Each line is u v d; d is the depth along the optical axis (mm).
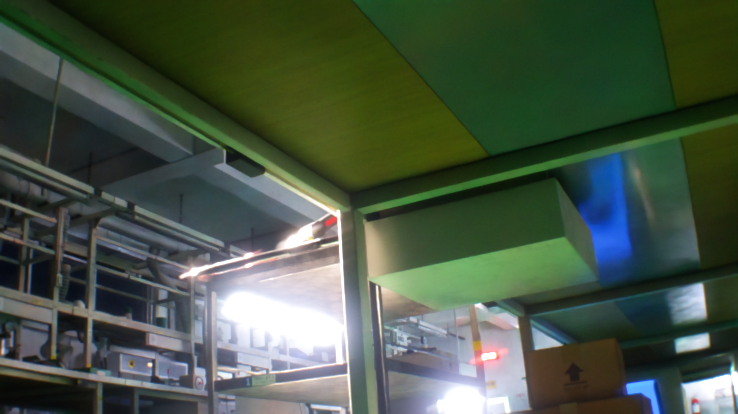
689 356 4842
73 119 6458
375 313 1883
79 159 7251
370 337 1423
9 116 6275
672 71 1111
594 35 1006
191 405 4641
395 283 1578
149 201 8460
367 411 1345
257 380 2002
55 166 7354
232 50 985
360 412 1351
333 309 2498
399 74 1079
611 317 3086
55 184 4069
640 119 1270
